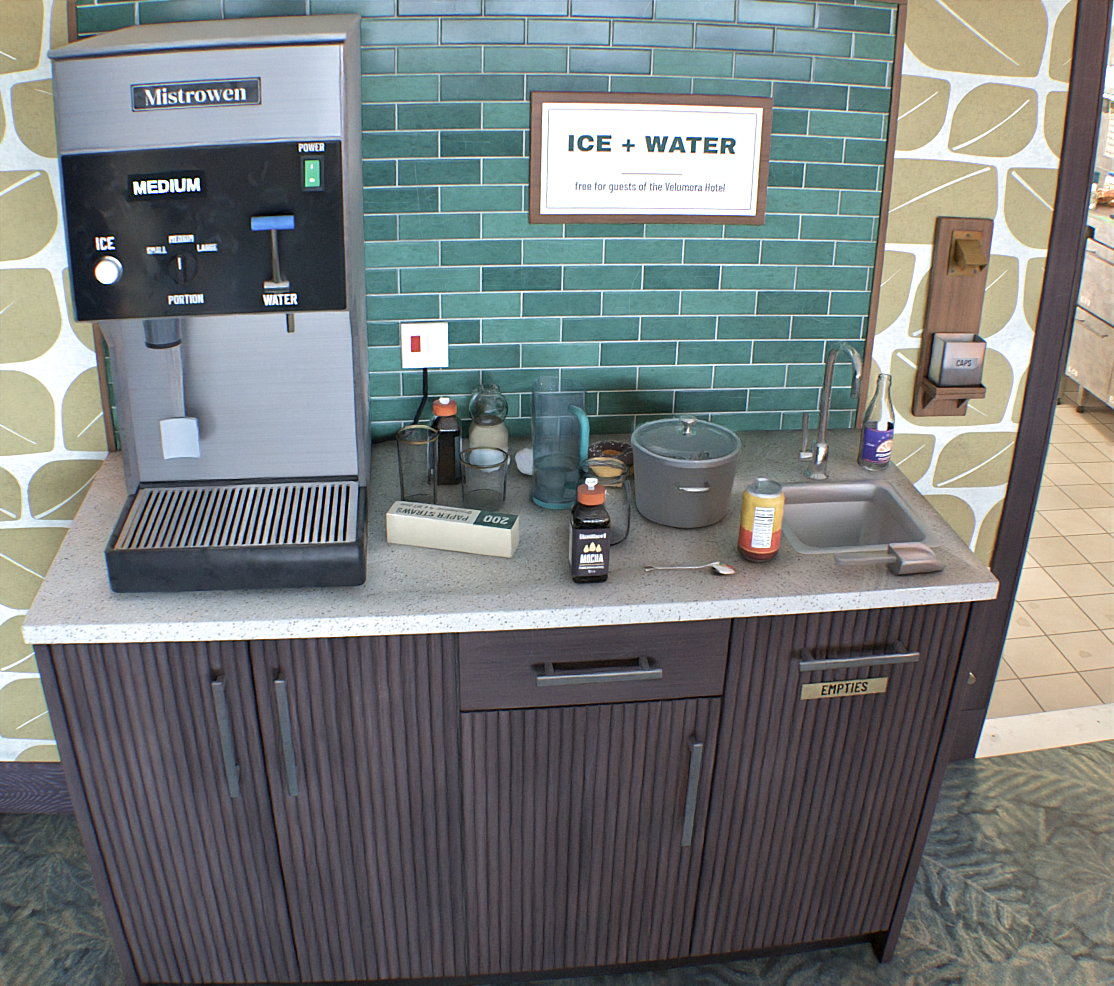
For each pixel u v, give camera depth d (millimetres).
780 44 1987
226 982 1973
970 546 2517
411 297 2105
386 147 1981
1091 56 2052
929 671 1858
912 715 1896
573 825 1897
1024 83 2077
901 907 2106
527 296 2133
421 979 2102
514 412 2228
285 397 1813
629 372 2223
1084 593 3531
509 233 2078
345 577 1690
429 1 1882
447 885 1922
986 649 2635
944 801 2634
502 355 2176
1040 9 2015
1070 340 4944
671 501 1898
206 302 1501
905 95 2064
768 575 1785
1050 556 3756
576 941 2026
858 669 1839
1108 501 4159
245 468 1855
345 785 1805
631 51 1963
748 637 1777
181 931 1904
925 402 2313
